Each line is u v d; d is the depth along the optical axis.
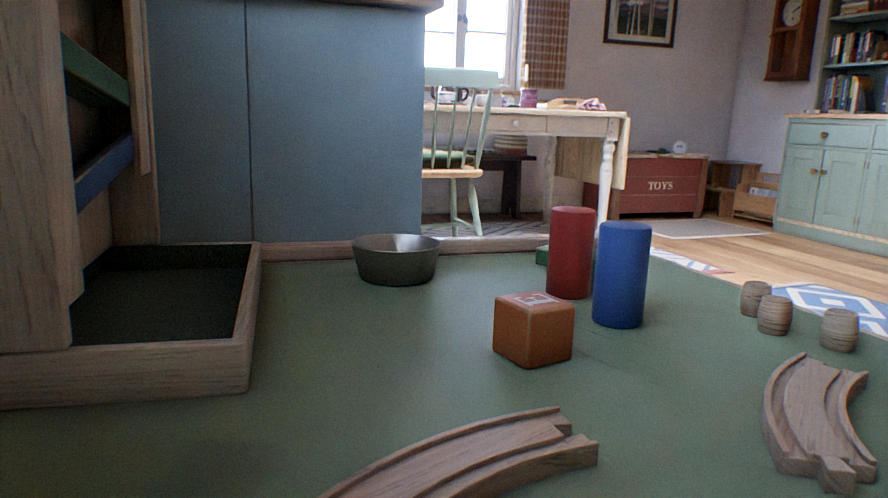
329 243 0.680
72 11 0.471
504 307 0.414
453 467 0.267
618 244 0.472
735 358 0.434
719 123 5.207
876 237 3.623
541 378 0.391
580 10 4.604
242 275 0.577
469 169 3.102
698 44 4.978
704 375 0.403
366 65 0.817
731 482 0.283
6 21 0.287
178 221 0.788
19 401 0.326
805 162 4.064
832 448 0.292
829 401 0.349
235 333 0.360
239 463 0.286
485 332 0.470
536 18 4.411
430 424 0.328
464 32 4.594
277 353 0.417
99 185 0.423
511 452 0.283
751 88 5.013
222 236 0.808
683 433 0.327
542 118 3.398
